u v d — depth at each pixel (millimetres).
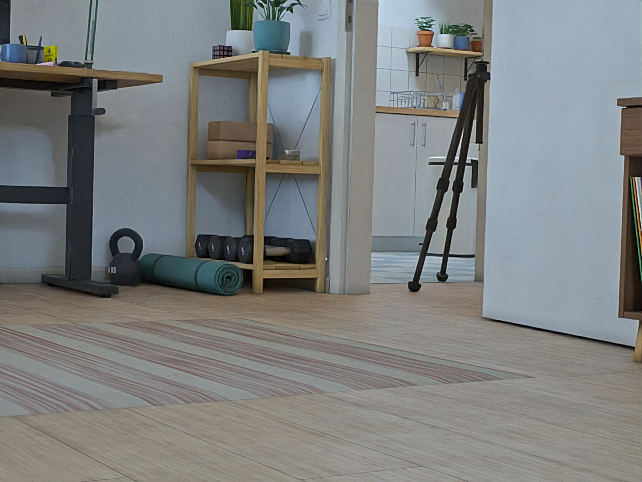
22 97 4652
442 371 2622
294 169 4572
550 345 3189
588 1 3338
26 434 1868
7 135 4630
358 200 4601
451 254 7603
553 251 3474
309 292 4642
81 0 4752
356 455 1786
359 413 2127
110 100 4831
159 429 1936
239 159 4616
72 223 4367
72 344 2892
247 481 1608
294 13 4897
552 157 3483
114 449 1780
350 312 3913
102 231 4840
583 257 3346
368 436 1928
